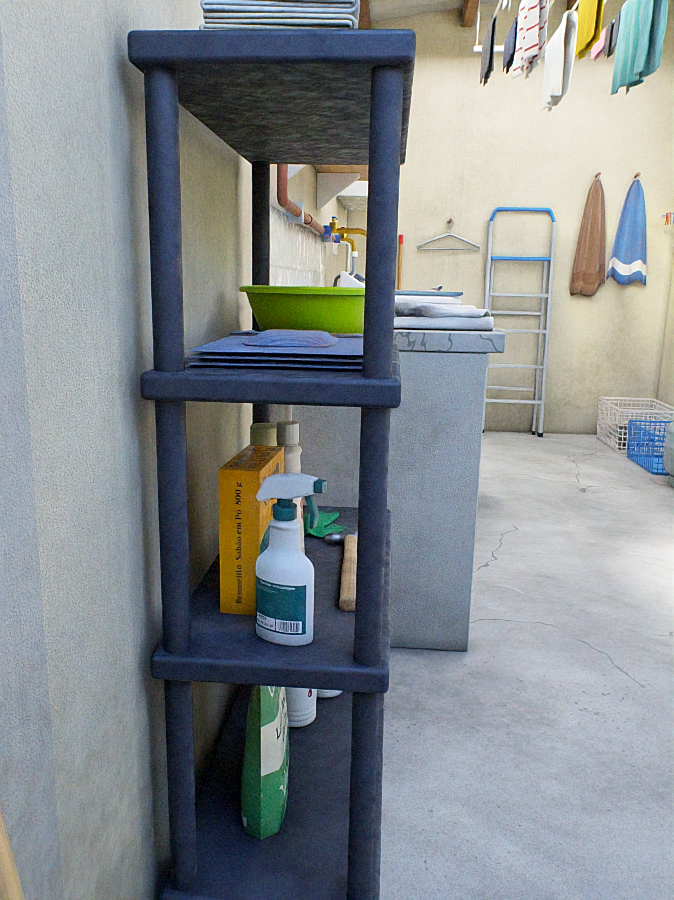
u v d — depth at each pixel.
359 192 3.755
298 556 0.976
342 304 1.232
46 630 0.692
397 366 1.002
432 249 4.707
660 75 4.378
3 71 0.580
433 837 1.292
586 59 4.393
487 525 2.983
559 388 4.833
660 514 3.178
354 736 0.975
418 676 1.822
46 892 0.713
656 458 4.218
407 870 1.218
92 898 0.832
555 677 1.831
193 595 1.145
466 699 1.725
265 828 1.147
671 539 2.862
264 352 0.925
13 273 0.607
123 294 0.856
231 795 1.244
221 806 1.217
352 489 1.875
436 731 1.599
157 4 0.936
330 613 1.092
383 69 0.788
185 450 0.920
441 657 1.918
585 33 2.940
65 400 0.714
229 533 1.056
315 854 1.120
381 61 0.779
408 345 1.778
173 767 1.003
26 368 0.635
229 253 1.399
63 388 0.708
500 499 3.351
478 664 1.886
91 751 0.813
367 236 0.837
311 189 2.701
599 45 3.537
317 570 1.254
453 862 1.237
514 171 4.564
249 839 1.147
